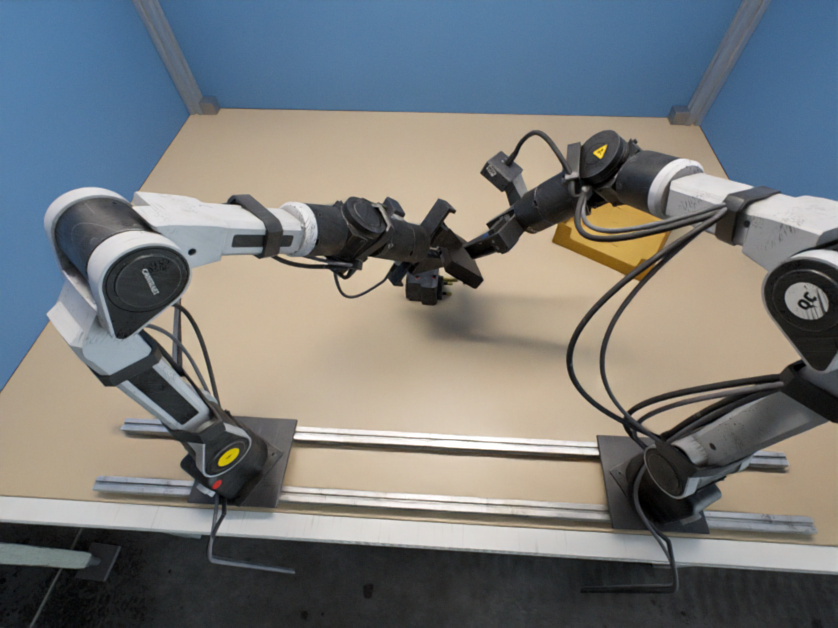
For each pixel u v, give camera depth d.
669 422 0.669
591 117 1.166
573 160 0.465
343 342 0.760
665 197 0.394
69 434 0.668
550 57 1.051
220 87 1.163
